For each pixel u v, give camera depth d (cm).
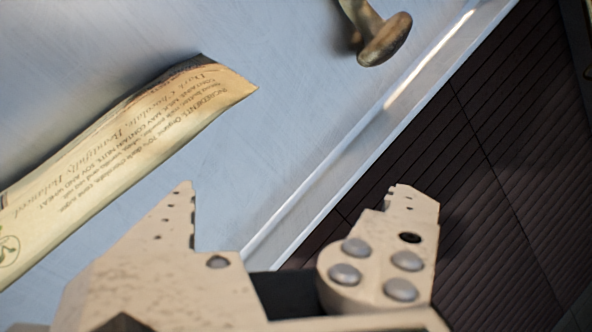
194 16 23.5
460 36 31.8
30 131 21.6
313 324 5.4
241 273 8.8
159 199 26.1
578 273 281.6
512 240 227.5
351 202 162.3
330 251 9.1
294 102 28.3
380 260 9.0
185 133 19.0
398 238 9.8
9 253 17.8
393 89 31.9
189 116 19.1
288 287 9.2
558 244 254.0
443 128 172.6
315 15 26.9
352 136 31.5
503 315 251.1
